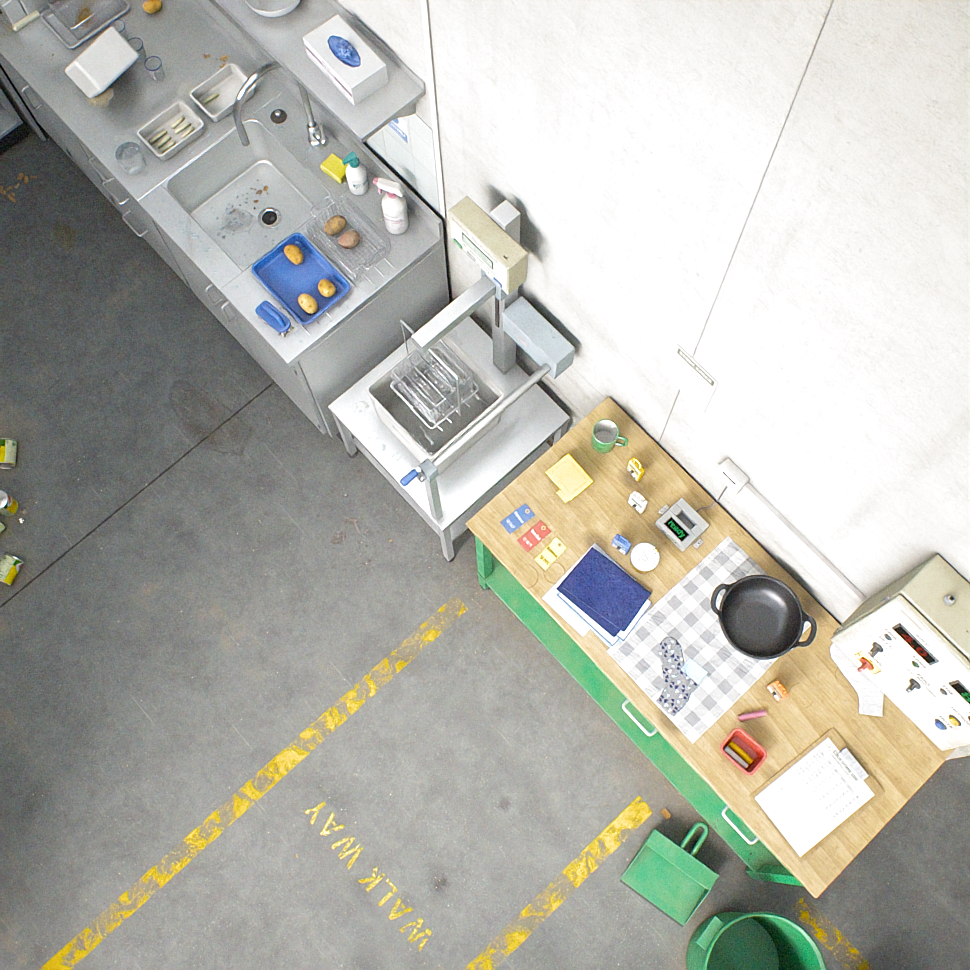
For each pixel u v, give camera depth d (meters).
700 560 3.399
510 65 2.599
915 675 2.757
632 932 3.892
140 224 4.374
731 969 3.845
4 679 4.197
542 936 3.893
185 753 4.104
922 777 3.192
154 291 4.692
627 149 2.442
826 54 1.754
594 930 3.896
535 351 3.472
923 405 2.211
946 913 3.895
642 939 3.885
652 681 3.288
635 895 3.930
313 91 3.065
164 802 4.051
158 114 3.902
